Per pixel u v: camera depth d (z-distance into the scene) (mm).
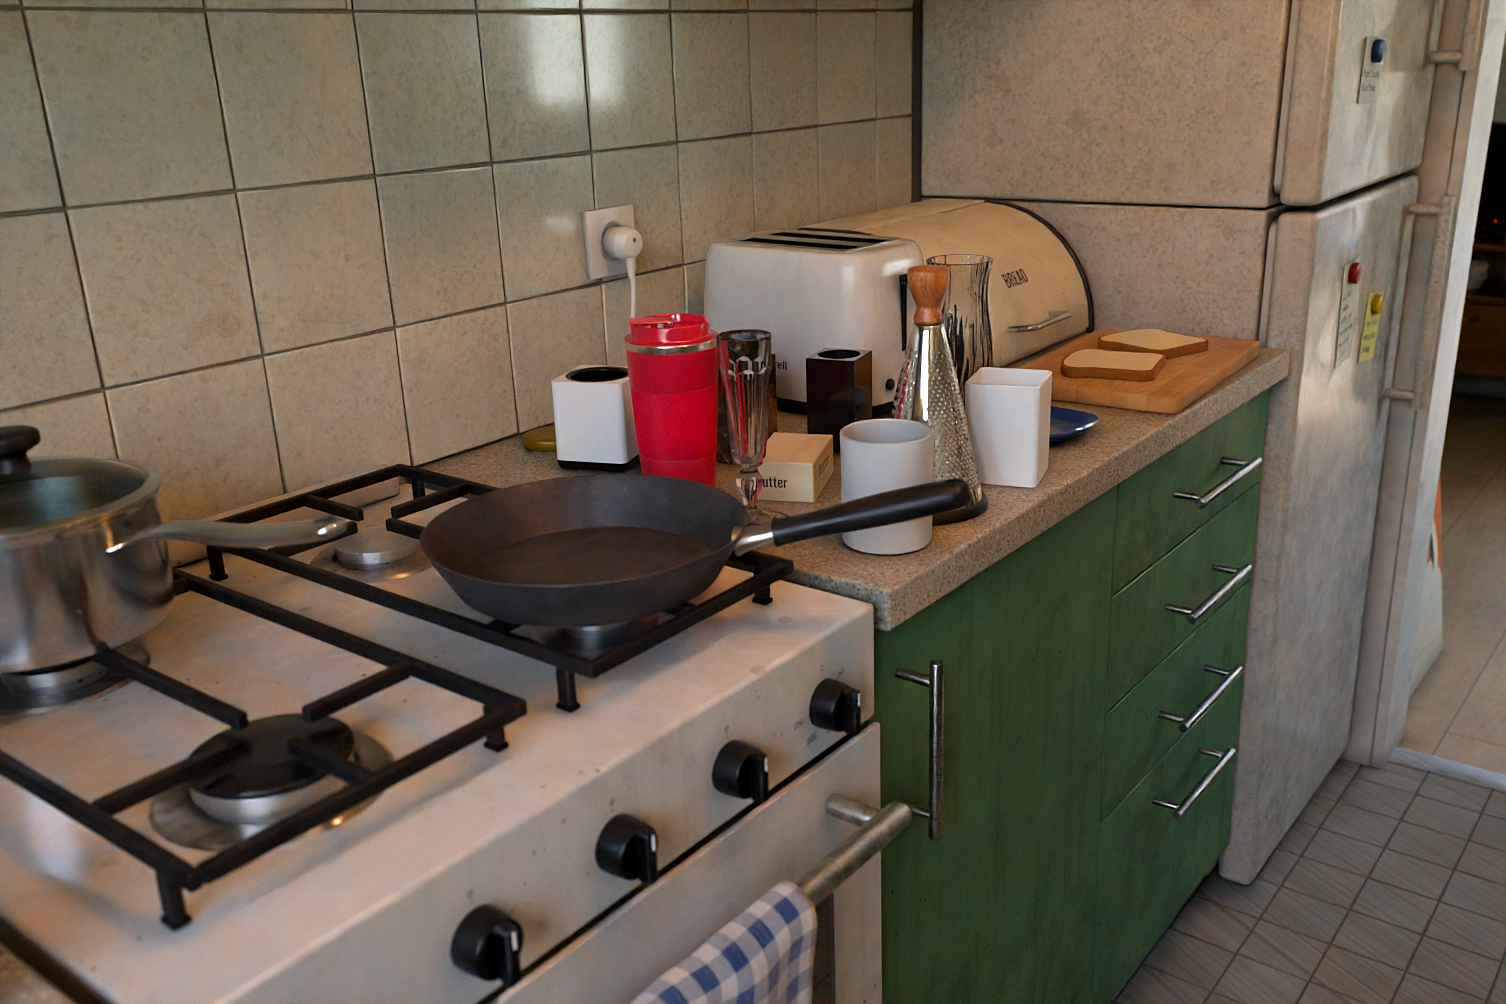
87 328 1119
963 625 1216
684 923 907
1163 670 1678
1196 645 1765
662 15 1589
